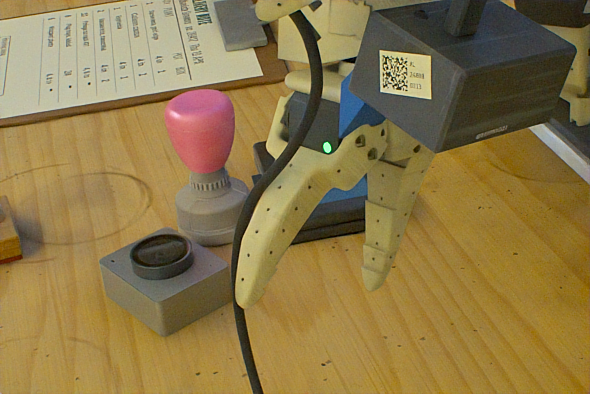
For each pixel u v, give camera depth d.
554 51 0.412
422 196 0.708
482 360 0.568
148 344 0.607
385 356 0.579
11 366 0.603
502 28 0.418
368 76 0.410
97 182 0.767
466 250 0.653
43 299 0.654
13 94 0.894
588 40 0.685
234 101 0.853
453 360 0.570
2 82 0.917
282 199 0.468
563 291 0.610
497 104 0.403
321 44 0.481
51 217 0.733
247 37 0.927
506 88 0.401
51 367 0.599
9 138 0.838
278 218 0.466
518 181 0.712
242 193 0.685
